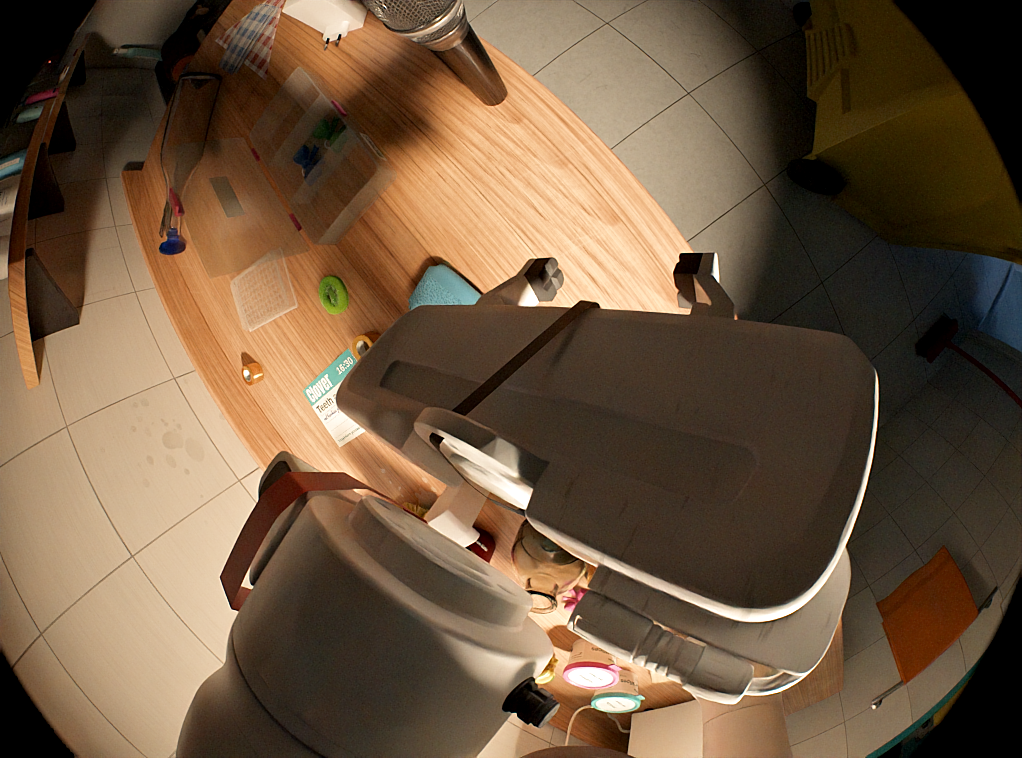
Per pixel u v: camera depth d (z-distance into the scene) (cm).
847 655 43.0
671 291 27.3
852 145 41.0
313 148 31.5
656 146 89.0
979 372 42.4
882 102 22.4
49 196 19.6
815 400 5.6
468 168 28.7
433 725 5.0
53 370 22.5
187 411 40.4
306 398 45.1
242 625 6.2
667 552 5.7
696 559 5.3
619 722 55.4
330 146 30.0
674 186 92.1
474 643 5.8
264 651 5.4
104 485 25.1
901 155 28.5
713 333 8.0
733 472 6.1
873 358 83.0
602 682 40.6
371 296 36.4
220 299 45.1
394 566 7.2
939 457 52.5
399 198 31.6
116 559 22.2
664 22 68.3
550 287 16.7
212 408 44.2
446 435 8.8
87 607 15.3
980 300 43.6
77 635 11.7
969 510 29.5
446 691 5.3
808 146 69.1
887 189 44.5
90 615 15.0
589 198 26.7
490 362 11.9
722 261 95.2
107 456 27.0
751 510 5.2
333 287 36.9
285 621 5.7
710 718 24.5
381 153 29.5
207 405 43.7
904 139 23.3
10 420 13.7
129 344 35.7
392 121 28.8
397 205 31.9
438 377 13.4
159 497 31.2
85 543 19.3
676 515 6.0
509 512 40.7
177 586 27.2
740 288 96.0
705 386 7.3
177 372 41.5
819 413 5.4
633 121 88.1
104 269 34.2
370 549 7.5
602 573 7.2
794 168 67.4
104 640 14.8
